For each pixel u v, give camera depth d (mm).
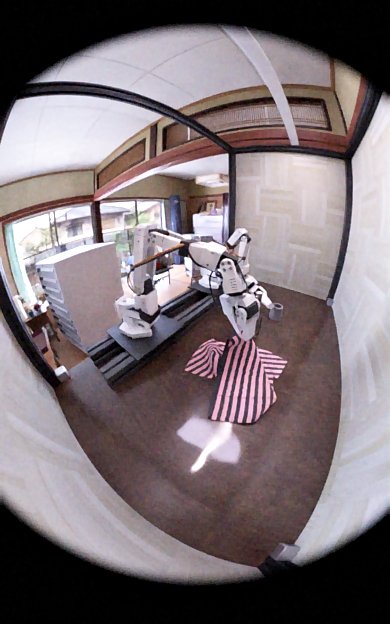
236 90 429
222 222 3246
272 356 370
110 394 273
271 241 701
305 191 493
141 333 368
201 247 238
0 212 752
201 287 635
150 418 239
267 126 570
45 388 198
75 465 93
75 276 1103
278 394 277
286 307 586
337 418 192
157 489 123
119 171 1550
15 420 54
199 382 318
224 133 754
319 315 528
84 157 1251
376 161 110
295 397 263
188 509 95
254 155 529
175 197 3430
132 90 353
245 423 231
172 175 3165
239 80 308
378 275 208
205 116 737
